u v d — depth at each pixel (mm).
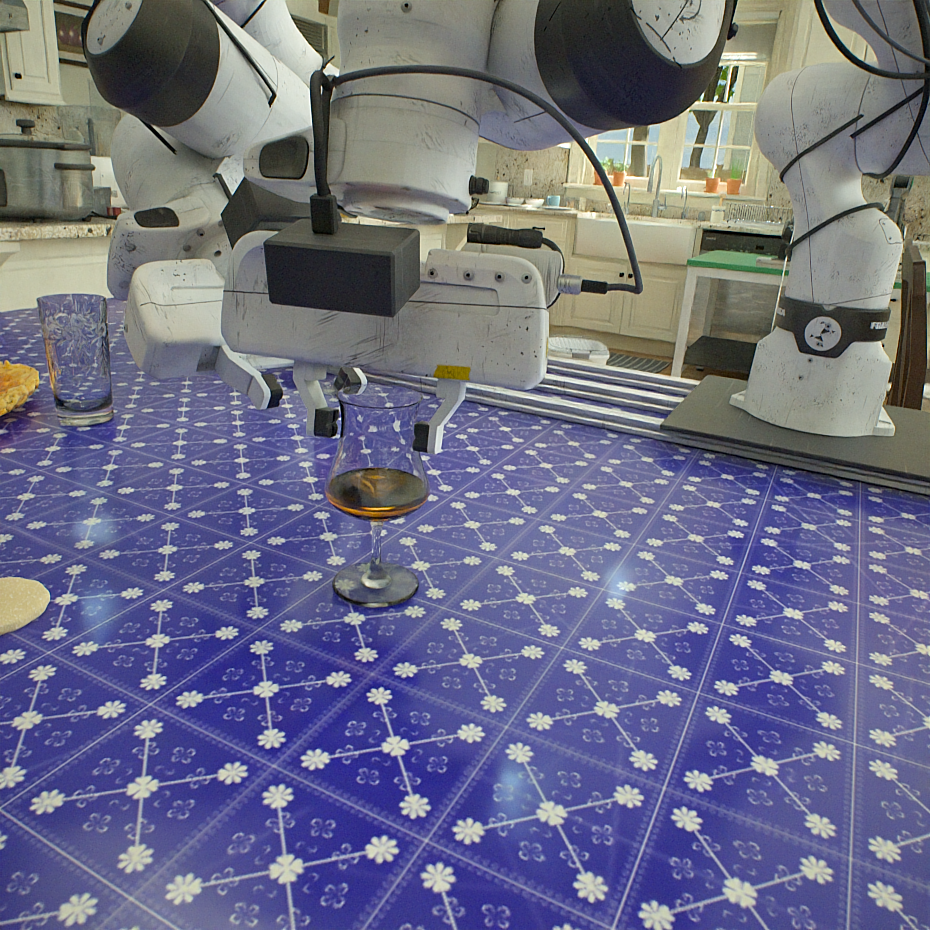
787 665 451
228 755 354
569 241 5256
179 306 493
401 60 386
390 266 342
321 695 400
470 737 377
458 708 397
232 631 450
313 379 455
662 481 730
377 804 332
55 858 293
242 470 691
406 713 391
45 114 4432
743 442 786
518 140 465
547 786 348
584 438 841
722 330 4896
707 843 322
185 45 479
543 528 613
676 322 5041
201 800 327
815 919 289
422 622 472
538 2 374
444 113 394
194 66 491
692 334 4998
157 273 496
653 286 5046
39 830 305
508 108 433
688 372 4809
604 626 481
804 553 598
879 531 648
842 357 801
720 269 3714
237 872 294
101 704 381
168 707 383
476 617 482
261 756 355
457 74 372
